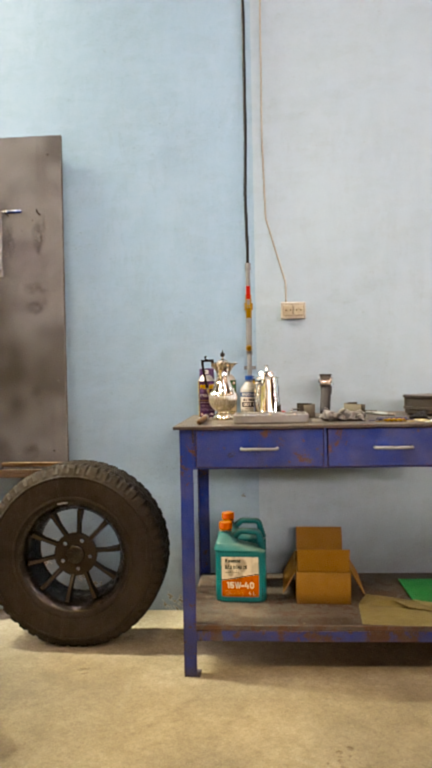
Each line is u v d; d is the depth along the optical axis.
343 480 2.821
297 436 2.187
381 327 2.797
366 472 2.813
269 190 2.820
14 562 2.500
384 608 2.355
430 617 2.246
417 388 2.791
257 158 2.821
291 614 2.320
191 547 2.228
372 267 2.795
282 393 2.832
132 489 2.482
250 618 2.290
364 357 2.805
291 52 2.803
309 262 2.814
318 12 2.791
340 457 2.178
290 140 2.810
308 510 2.834
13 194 2.863
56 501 2.486
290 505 2.839
